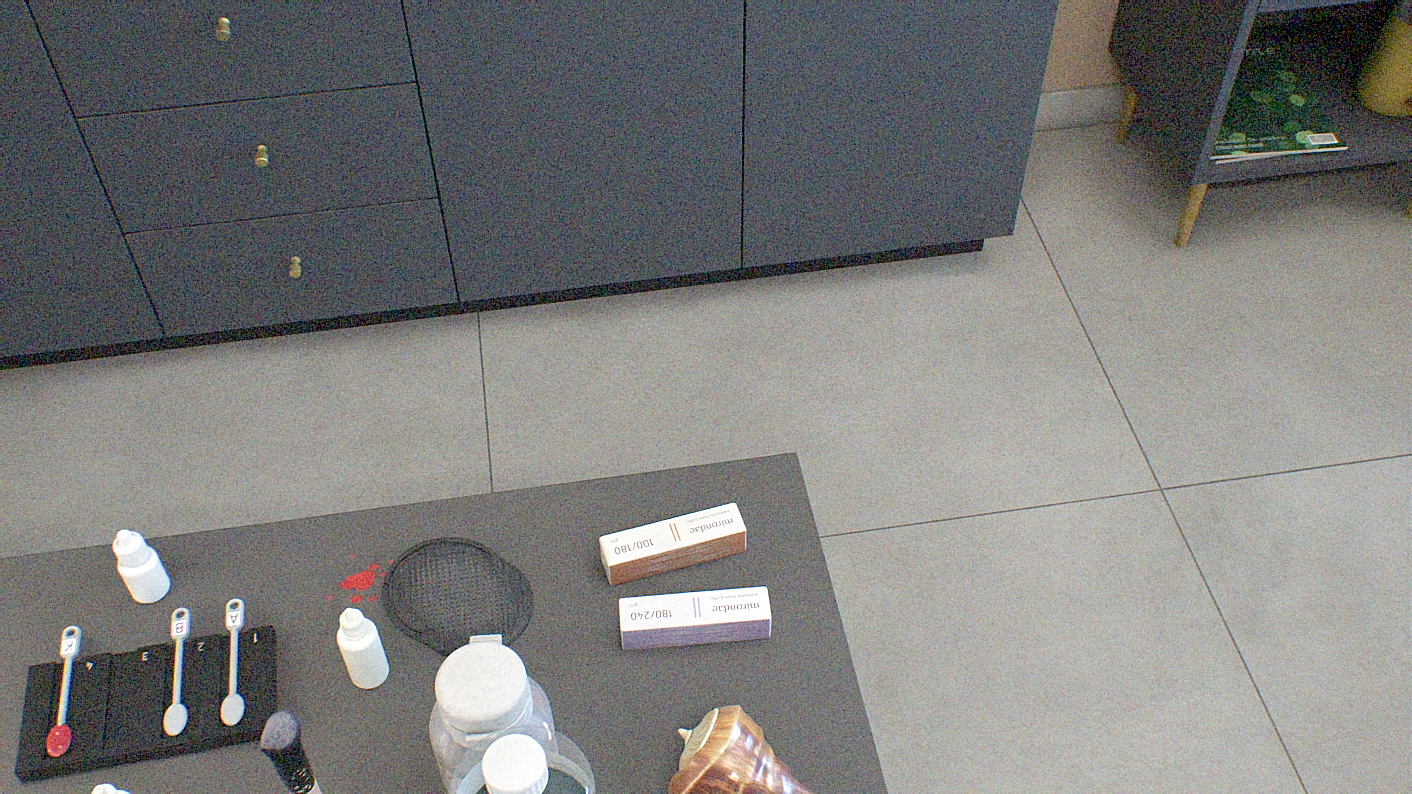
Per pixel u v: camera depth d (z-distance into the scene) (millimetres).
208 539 977
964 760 1686
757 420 2046
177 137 1813
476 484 1975
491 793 671
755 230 2086
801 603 936
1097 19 2335
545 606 937
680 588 945
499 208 1980
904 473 1977
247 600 943
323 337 2169
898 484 1964
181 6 1682
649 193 2003
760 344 2147
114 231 1904
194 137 1817
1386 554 1875
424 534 977
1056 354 2125
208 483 1982
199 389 2101
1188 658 1774
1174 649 1783
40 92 1735
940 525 1917
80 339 2033
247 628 929
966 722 1720
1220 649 1782
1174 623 1809
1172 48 2134
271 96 1797
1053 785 1663
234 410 2072
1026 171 2409
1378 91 2191
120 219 1892
